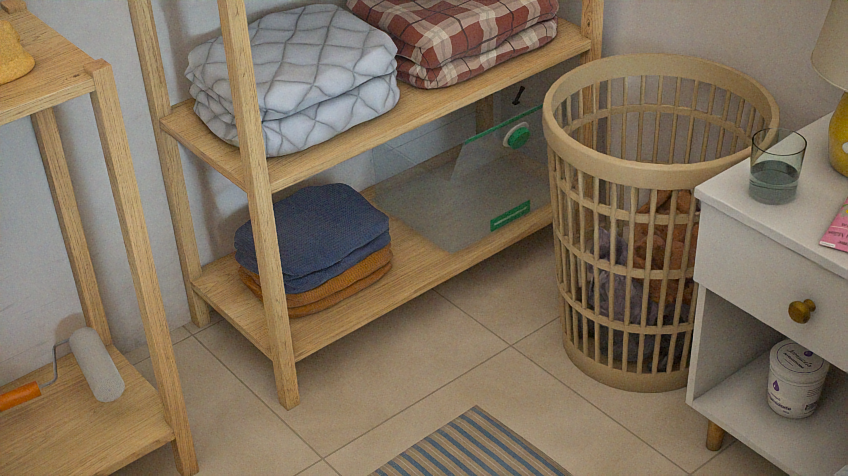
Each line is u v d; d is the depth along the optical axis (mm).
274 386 2289
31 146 1982
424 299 2482
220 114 2028
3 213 2003
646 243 2129
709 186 1793
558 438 2148
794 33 2043
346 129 2073
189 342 2404
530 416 2195
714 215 1794
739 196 1768
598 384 2255
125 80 2112
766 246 1734
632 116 2444
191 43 2166
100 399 1998
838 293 1659
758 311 1801
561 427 2169
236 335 2415
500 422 2182
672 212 1949
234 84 1844
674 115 2252
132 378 2146
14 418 2076
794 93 2095
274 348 2156
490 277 2532
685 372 2214
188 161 2277
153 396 2106
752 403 2035
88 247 2216
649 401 2213
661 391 2229
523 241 2630
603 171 1936
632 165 1905
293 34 2124
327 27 2124
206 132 2107
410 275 2353
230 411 2239
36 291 2112
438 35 2128
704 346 1986
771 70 2114
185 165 2276
